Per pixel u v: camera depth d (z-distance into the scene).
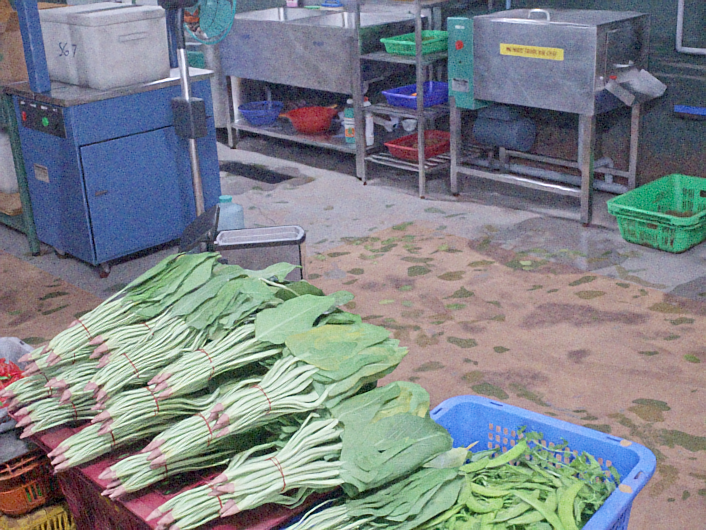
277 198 5.316
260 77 5.942
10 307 4.061
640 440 2.870
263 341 1.727
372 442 1.566
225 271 1.970
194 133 4.013
